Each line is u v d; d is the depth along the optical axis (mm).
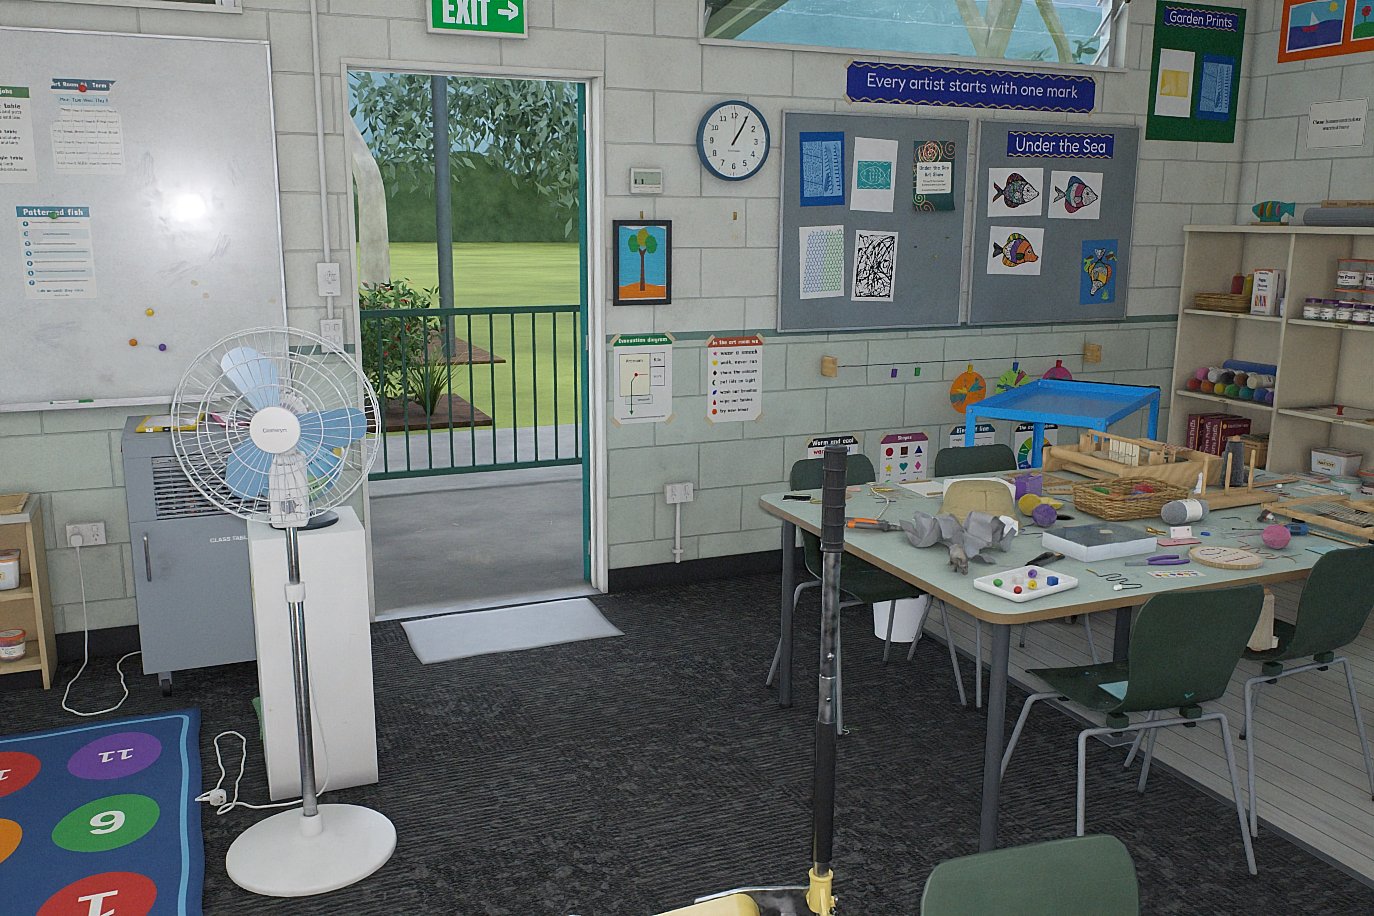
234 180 3941
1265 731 3525
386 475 6436
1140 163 5442
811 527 3267
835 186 4830
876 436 5162
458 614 4513
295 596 2686
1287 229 5020
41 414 3861
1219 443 5555
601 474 4685
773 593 4793
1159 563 2892
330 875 2694
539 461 6768
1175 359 5679
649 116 4476
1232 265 5693
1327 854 2843
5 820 2957
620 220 4495
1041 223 5272
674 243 4616
